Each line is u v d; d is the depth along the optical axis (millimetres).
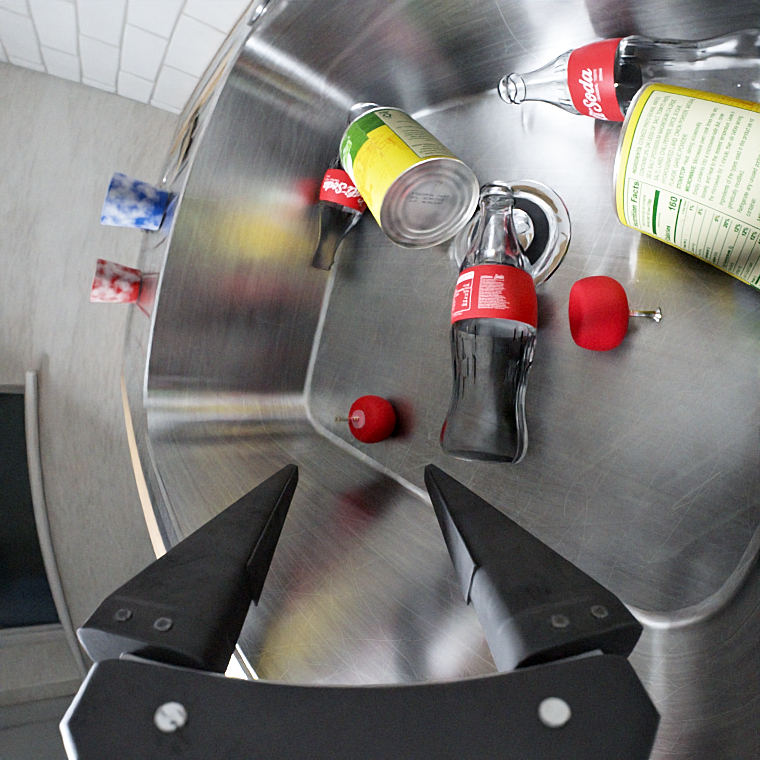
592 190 173
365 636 126
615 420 166
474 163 237
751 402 112
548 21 135
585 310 146
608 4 106
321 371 365
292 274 336
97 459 658
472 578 94
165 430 272
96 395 630
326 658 112
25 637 663
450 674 111
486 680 50
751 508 107
